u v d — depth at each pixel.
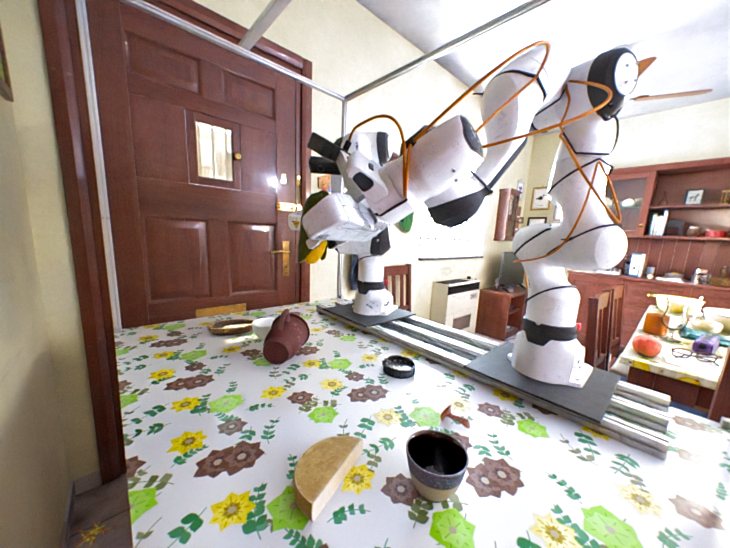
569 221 0.629
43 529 0.828
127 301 1.236
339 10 1.680
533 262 0.715
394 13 1.825
